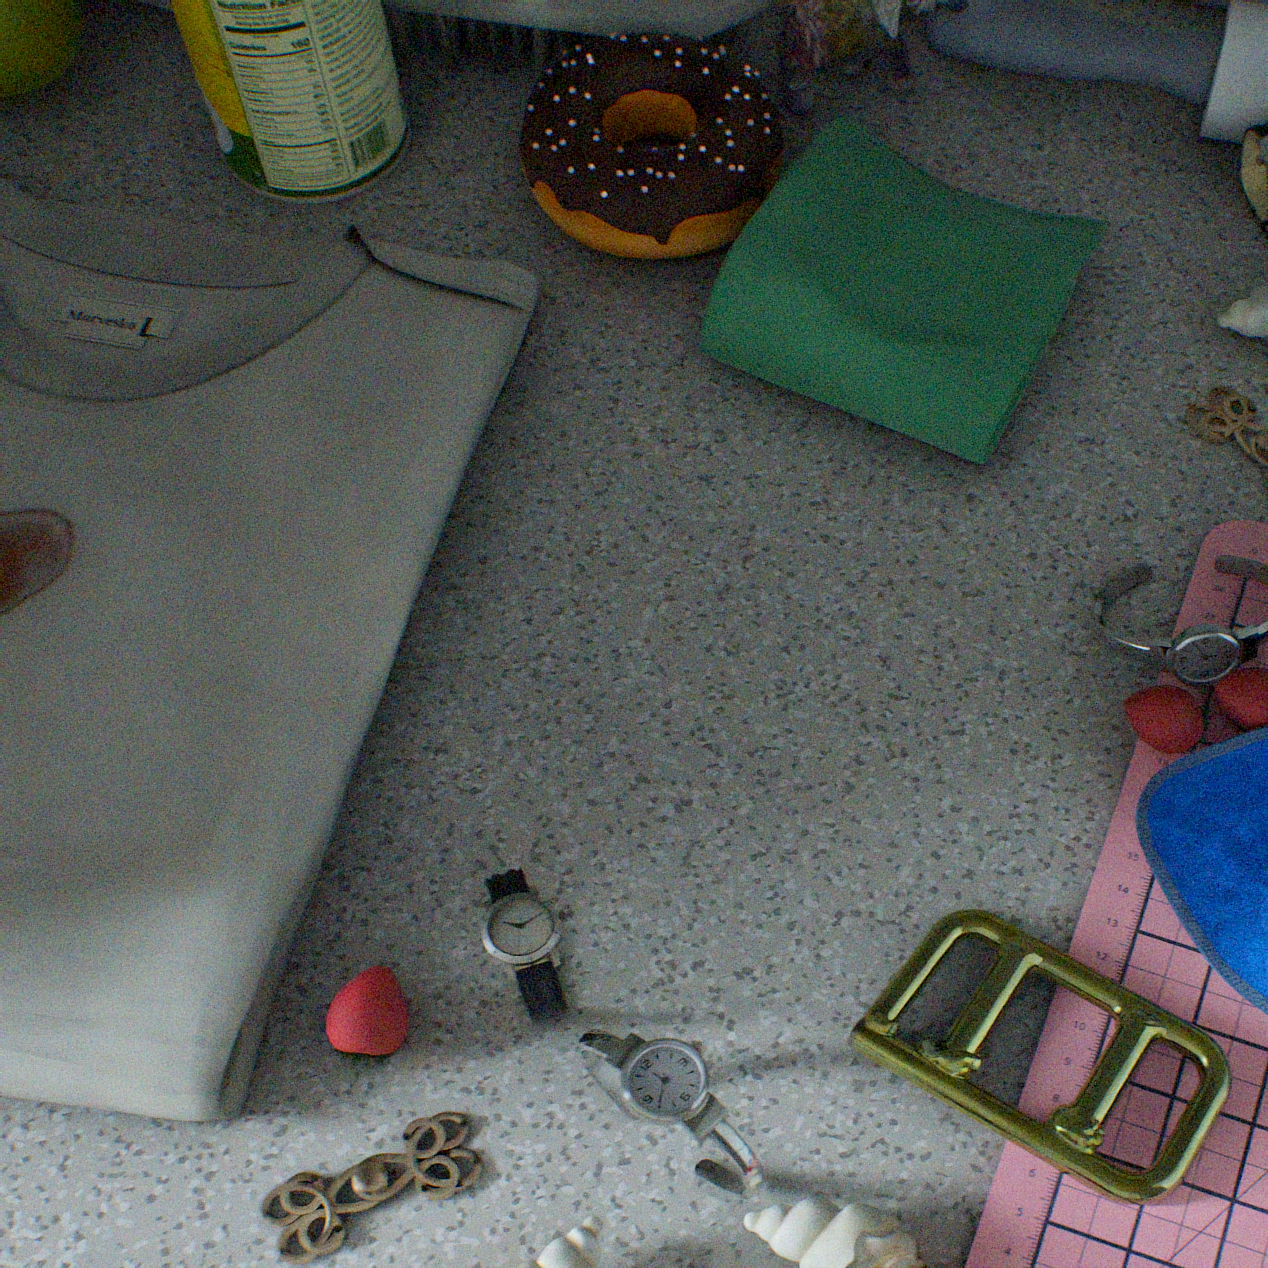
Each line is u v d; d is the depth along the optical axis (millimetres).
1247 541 652
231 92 677
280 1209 536
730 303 660
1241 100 713
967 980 575
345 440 646
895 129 748
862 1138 551
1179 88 730
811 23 712
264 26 648
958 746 614
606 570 644
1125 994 560
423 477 626
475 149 737
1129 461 672
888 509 659
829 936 581
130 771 587
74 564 624
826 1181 544
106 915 559
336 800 590
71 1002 540
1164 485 667
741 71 706
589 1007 568
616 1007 568
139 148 732
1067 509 661
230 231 708
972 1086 546
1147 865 591
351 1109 551
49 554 626
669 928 581
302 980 569
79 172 725
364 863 589
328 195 719
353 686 588
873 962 577
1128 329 701
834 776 608
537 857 591
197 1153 543
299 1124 548
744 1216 539
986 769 610
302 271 695
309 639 598
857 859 594
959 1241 537
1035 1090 555
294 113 682
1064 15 728
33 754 588
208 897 554
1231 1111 554
